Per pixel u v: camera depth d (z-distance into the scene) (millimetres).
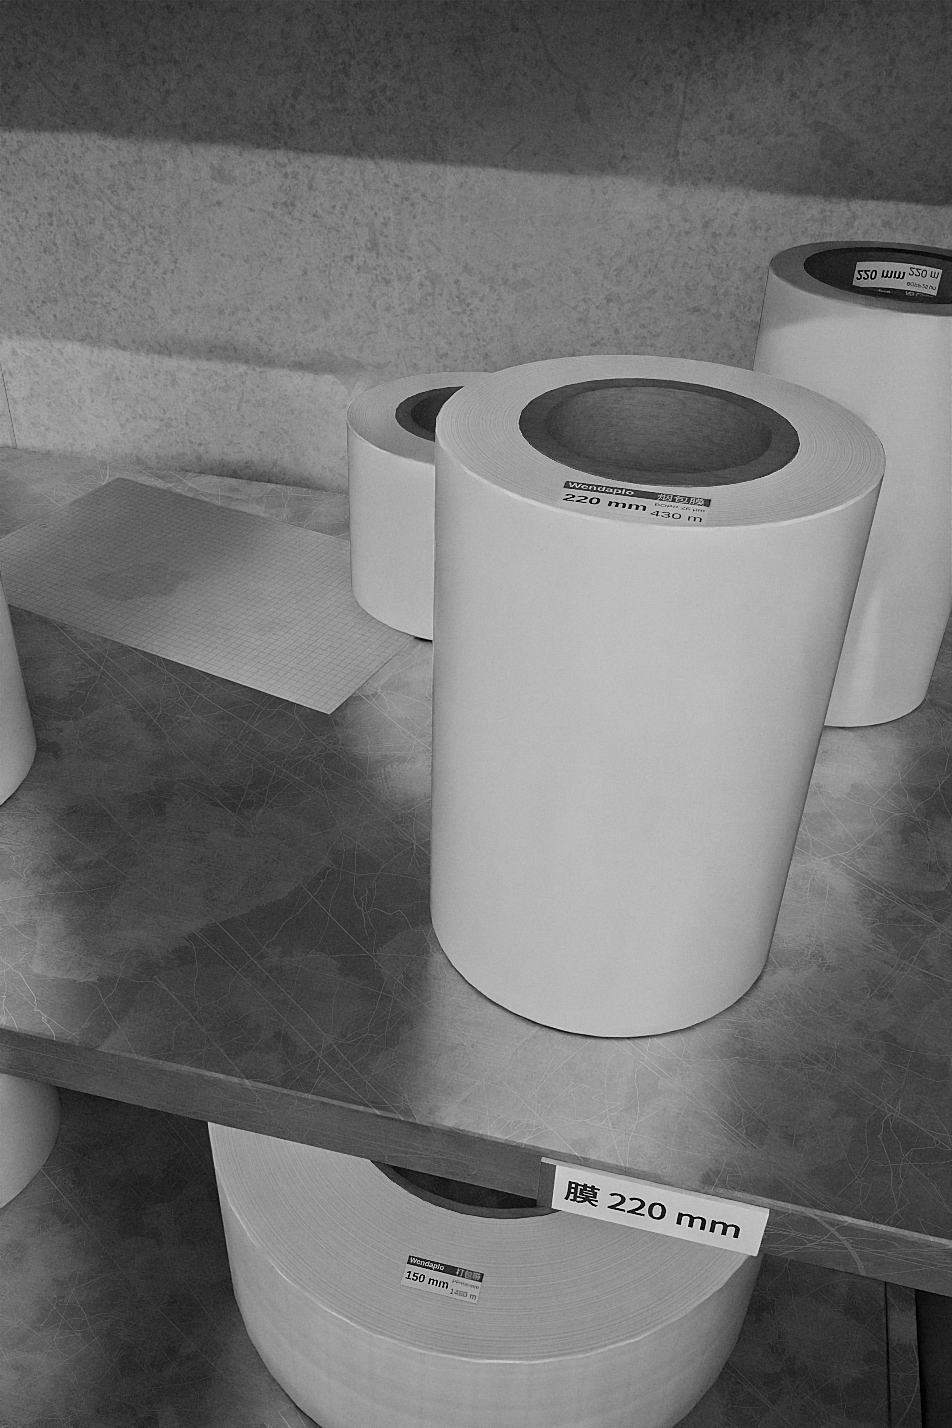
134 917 522
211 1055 464
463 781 445
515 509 366
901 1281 426
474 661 411
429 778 607
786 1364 803
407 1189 731
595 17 703
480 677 411
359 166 780
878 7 668
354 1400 714
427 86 744
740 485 375
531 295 800
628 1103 452
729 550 355
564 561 365
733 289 768
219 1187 749
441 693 444
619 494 366
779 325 573
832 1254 427
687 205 747
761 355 595
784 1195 422
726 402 432
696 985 467
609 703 387
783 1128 445
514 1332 663
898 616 616
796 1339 817
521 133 747
